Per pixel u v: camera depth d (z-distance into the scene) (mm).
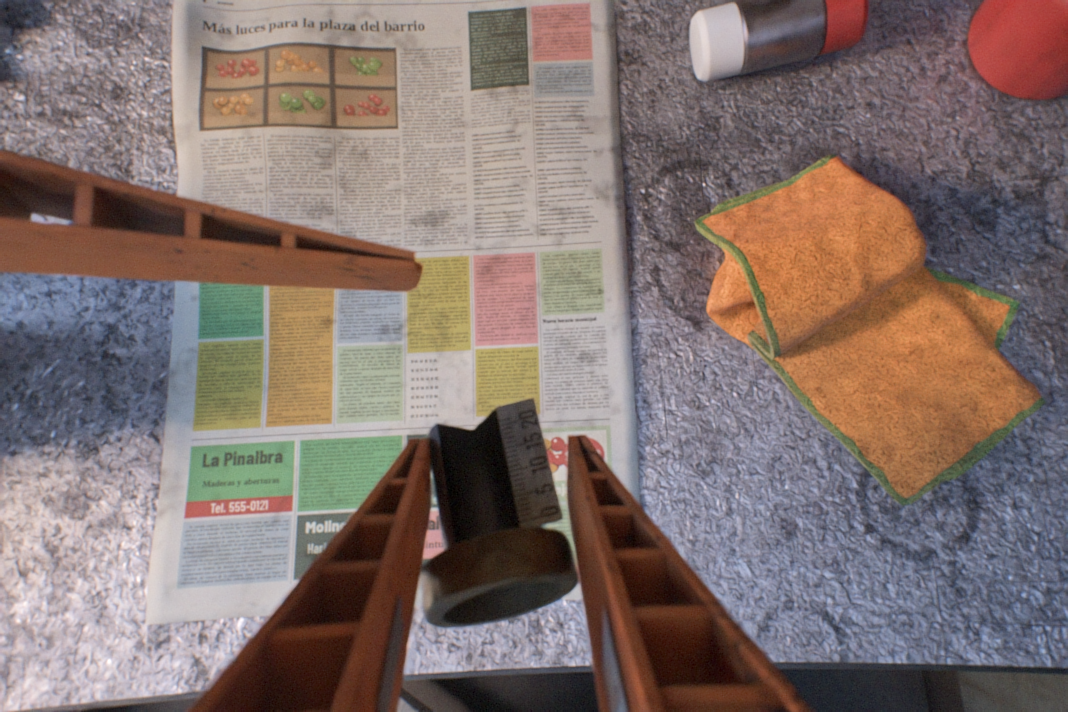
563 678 1272
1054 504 427
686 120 481
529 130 480
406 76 495
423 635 431
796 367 431
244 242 144
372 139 487
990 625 418
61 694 437
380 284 152
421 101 491
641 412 448
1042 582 420
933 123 471
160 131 498
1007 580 421
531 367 456
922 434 418
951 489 431
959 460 414
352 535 112
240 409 461
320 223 480
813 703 1246
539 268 466
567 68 489
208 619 440
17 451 464
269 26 499
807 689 1250
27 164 125
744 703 77
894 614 421
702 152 477
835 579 425
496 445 150
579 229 468
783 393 446
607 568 101
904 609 421
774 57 459
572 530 145
